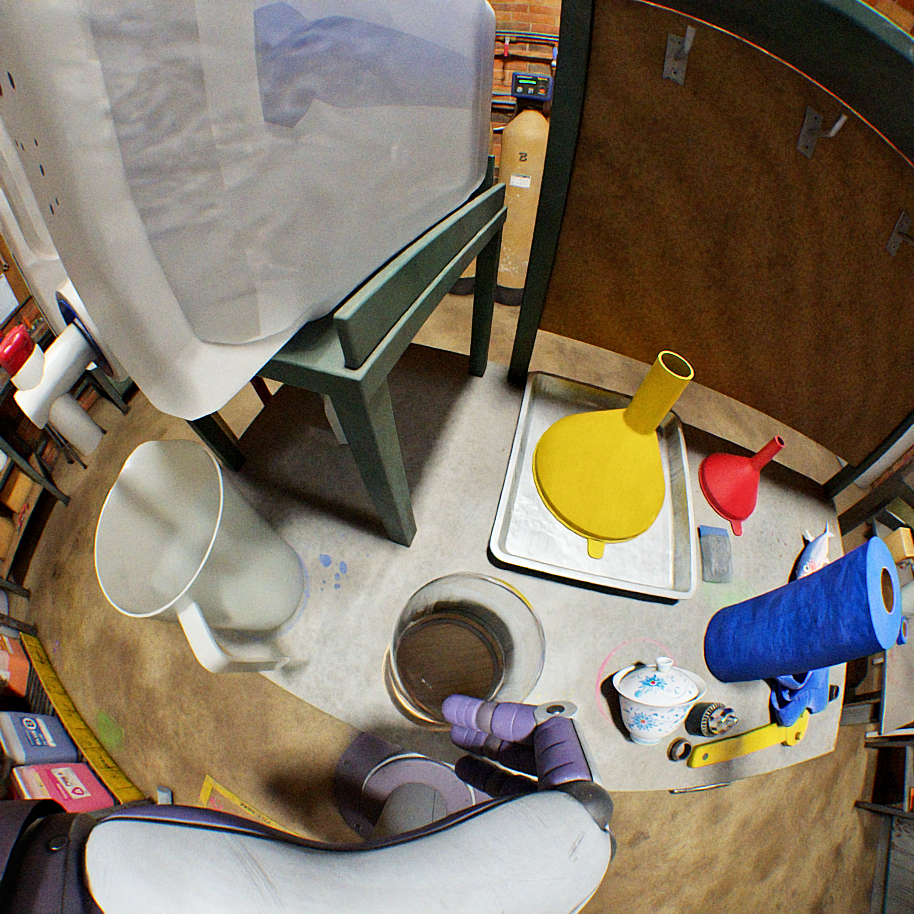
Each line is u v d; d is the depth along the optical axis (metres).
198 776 0.579
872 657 0.579
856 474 0.318
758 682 0.246
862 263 0.130
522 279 1.904
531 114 1.104
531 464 0.430
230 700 0.797
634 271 0.320
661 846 0.442
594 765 0.060
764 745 0.180
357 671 0.288
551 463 0.392
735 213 0.208
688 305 0.320
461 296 2.122
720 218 0.222
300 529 0.374
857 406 0.254
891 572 0.092
